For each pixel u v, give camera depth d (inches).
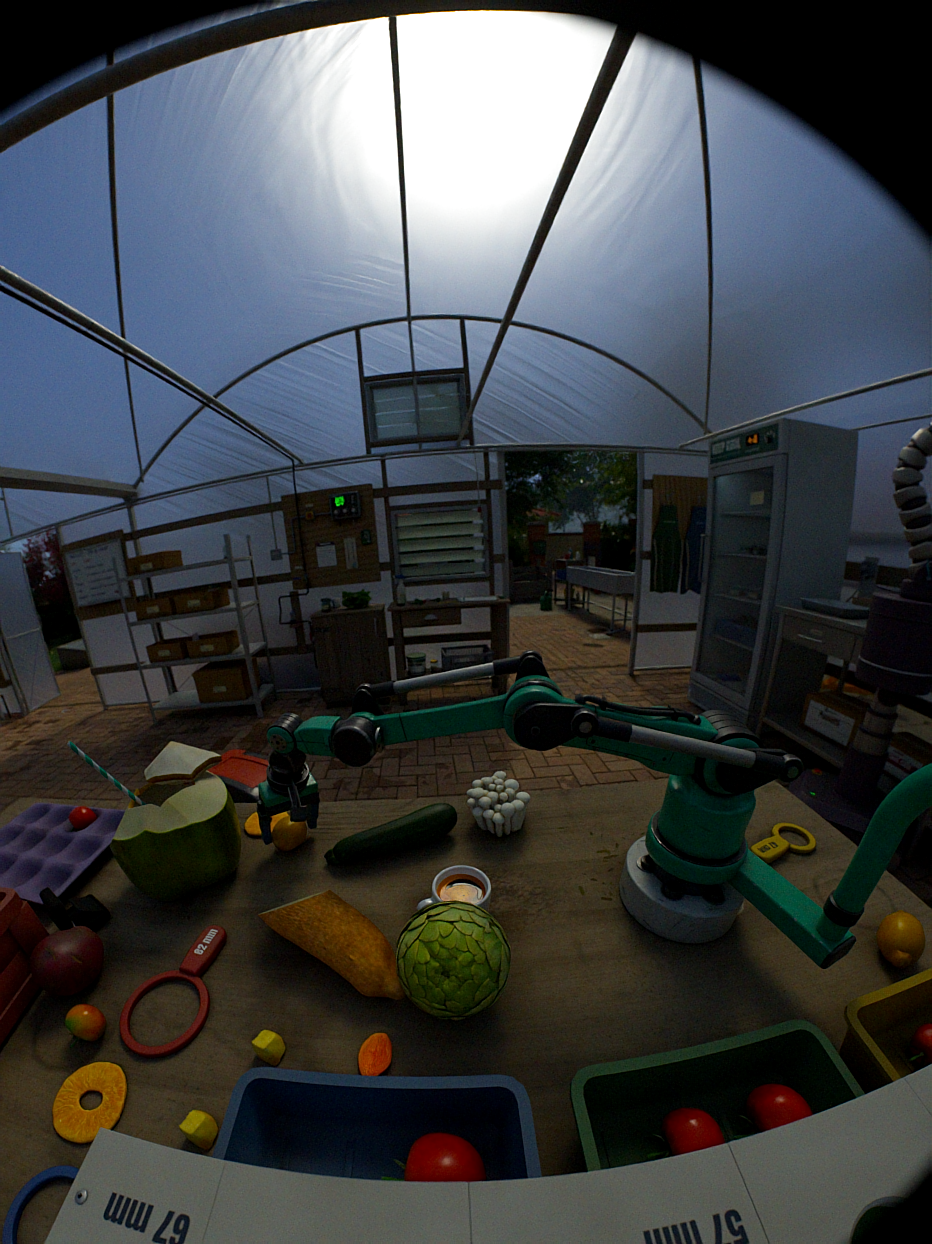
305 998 14.44
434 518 125.42
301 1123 9.97
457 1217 4.67
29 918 14.19
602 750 14.65
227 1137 8.10
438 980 11.80
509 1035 12.38
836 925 9.43
